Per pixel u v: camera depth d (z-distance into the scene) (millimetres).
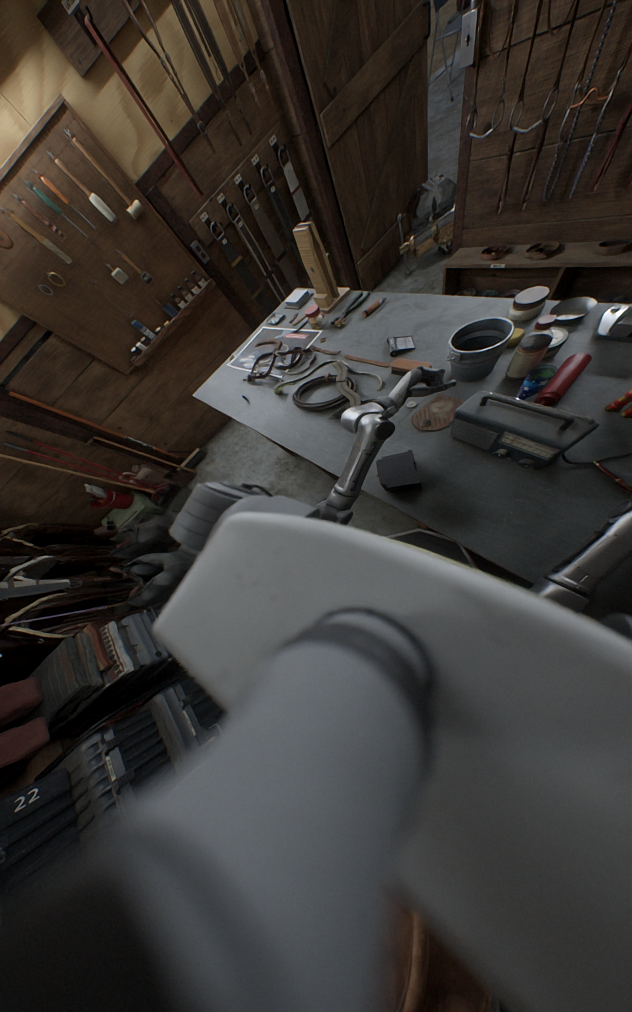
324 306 1106
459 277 1720
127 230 1385
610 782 80
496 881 83
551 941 75
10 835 875
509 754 91
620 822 77
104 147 1190
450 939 83
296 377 1069
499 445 596
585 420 464
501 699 96
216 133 1351
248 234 1675
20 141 1068
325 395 967
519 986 75
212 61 1167
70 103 1074
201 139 1336
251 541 169
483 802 90
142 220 1392
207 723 1409
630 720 83
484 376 732
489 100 1033
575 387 631
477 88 1023
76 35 984
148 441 2327
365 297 1041
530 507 587
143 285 1591
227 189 1506
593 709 86
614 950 71
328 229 1933
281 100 1394
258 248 1761
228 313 1984
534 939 76
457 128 2762
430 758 67
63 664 1332
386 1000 425
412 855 92
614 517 441
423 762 65
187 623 168
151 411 2155
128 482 2312
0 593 1468
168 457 2467
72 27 971
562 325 693
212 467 2555
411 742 60
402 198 2028
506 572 1316
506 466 635
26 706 1252
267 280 1931
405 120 1676
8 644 1345
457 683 103
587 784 82
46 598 1621
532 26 857
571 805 82
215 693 144
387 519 1660
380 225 2065
